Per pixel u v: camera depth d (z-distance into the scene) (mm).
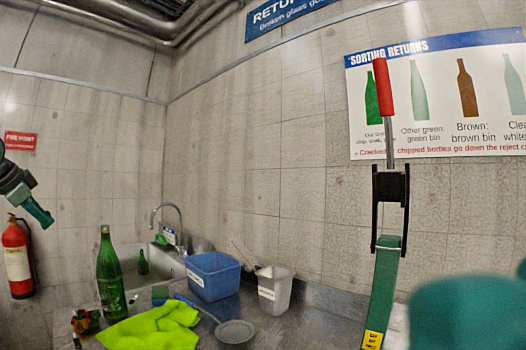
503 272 336
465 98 420
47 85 875
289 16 819
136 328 467
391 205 566
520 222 321
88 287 1081
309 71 760
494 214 372
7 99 683
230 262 835
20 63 705
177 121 1457
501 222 357
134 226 1402
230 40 1103
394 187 305
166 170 1537
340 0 662
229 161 1041
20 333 640
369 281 590
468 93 413
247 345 468
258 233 901
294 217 787
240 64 1028
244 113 986
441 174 475
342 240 661
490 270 362
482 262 380
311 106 754
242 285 840
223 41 1149
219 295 704
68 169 1035
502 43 323
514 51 304
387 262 322
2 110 667
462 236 426
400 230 544
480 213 398
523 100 308
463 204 431
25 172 275
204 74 1256
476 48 379
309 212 747
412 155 527
